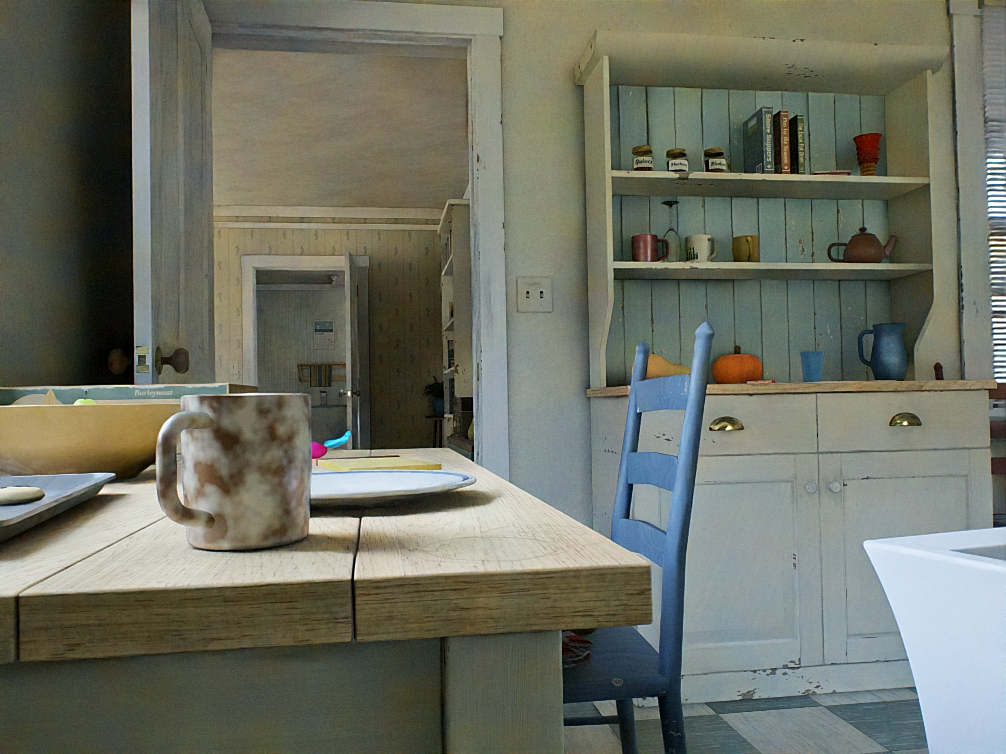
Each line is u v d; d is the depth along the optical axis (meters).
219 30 2.651
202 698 0.486
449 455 1.463
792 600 2.386
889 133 2.918
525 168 2.760
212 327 2.550
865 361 2.787
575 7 2.801
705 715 2.245
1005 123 2.979
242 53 4.025
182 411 0.526
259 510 0.512
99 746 0.477
